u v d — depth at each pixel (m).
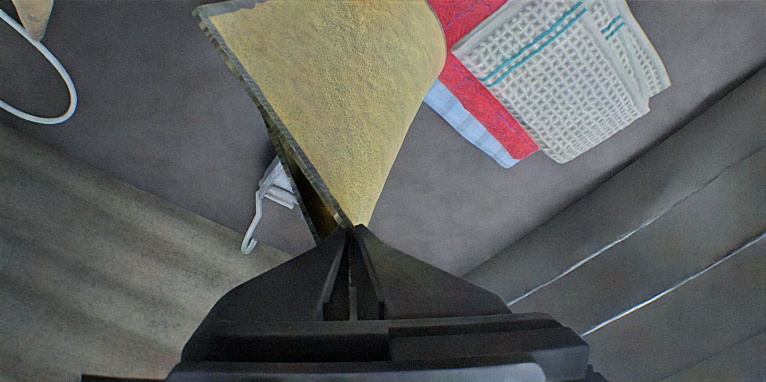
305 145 0.139
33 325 0.359
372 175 0.169
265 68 0.141
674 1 0.357
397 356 0.065
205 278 0.508
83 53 0.381
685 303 0.383
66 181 0.453
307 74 0.161
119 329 0.413
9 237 0.382
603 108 0.405
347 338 0.069
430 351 0.066
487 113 0.415
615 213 0.487
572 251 0.515
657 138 0.474
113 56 0.387
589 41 0.360
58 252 0.410
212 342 0.068
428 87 0.256
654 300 0.410
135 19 0.362
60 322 0.377
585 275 0.487
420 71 0.235
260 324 0.072
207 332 0.068
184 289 0.483
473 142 0.465
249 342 0.068
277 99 0.138
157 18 0.364
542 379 0.060
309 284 0.091
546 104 0.398
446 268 0.641
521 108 0.395
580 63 0.371
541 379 0.060
